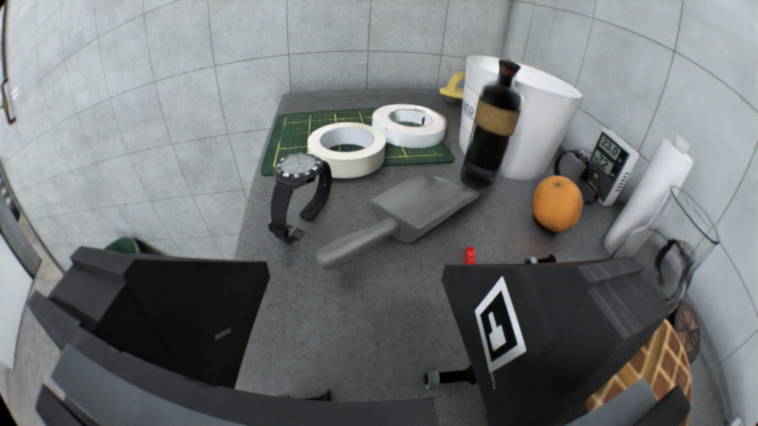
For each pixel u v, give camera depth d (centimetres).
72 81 33.3
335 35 56.1
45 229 54.2
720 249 15.5
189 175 69.7
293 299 22.0
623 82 32.1
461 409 15.6
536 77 42.1
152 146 59.4
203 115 59.7
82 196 57.3
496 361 7.2
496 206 33.7
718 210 16.3
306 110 53.4
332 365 18.0
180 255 90.0
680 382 7.7
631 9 24.1
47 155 39.4
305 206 31.2
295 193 32.9
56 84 29.3
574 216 26.6
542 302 5.6
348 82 65.0
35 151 34.3
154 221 76.1
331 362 18.1
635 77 29.1
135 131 54.2
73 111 38.9
